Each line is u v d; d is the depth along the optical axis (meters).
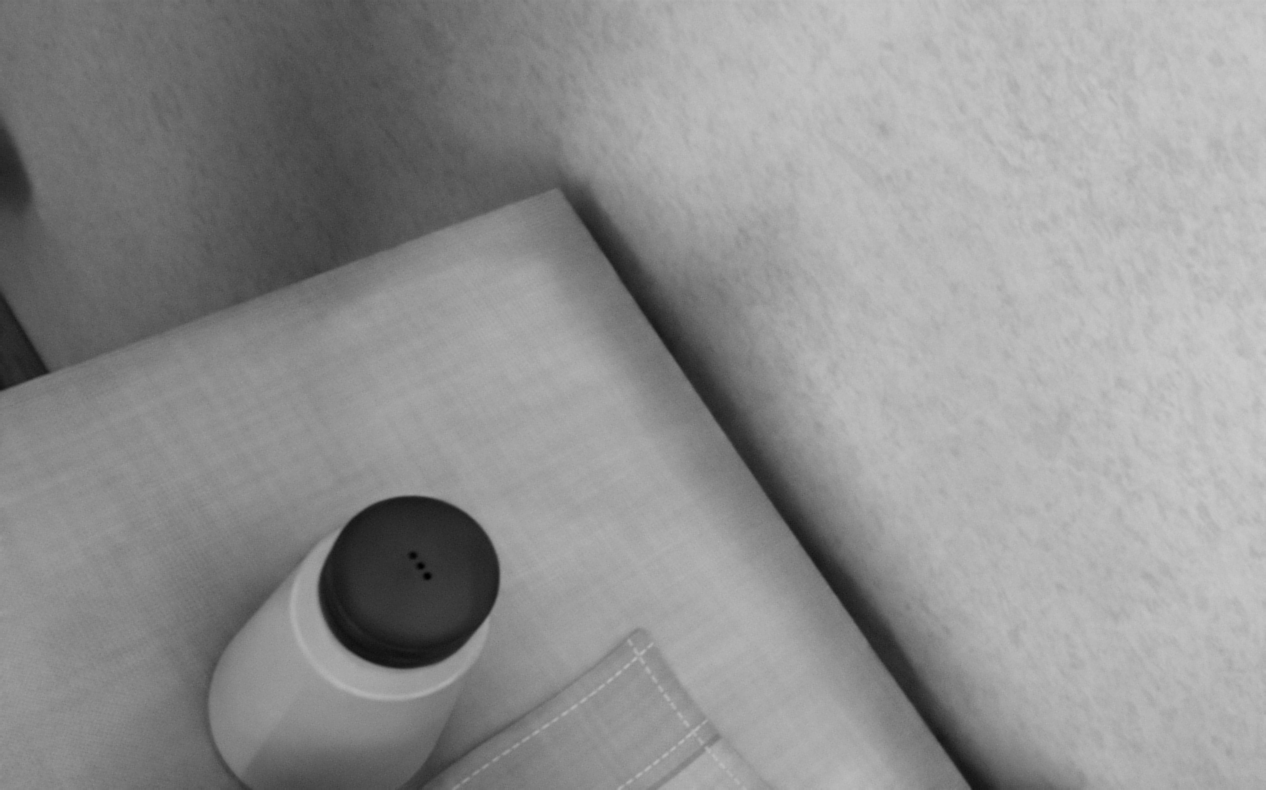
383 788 0.413
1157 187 0.414
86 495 0.413
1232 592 0.451
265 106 0.697
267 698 0.374
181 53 0.732
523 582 0.477
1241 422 0.426
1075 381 0.457
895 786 0.519
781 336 0.530
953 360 0.484
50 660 0.390
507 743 0.449
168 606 0.413
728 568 0.521
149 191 0.815
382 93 0.630
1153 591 0.470
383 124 0.639
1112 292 0.436
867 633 0.564
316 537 0.446
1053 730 0.522
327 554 0.367
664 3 0.504
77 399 0.425
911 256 0.478
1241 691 0.464
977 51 0.433
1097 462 0.464
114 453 0.422
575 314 0.532
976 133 0.445
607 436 0.517
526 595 0.475
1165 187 0.413
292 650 0.358
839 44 0.464
